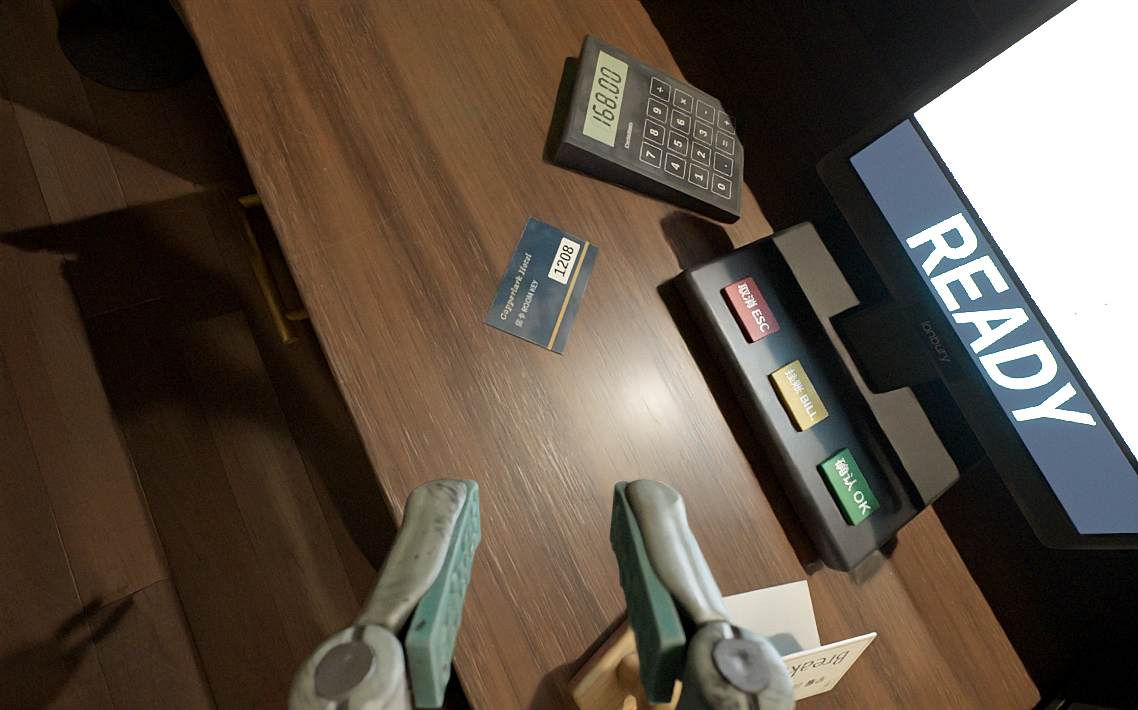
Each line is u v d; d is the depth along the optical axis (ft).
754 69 1.295
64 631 2.788
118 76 3.700
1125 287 0.630
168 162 3.672
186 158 3.718
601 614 0.797
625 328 0.961
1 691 2.650
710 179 1.080
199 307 3.456
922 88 0.735
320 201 0.857
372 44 0.978
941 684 0.939
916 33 1.369
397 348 0.823
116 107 3.677
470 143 0.978
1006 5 0.796
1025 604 1.052
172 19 3.948
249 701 2.935
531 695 0.736
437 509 0.256
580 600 0.794
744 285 0.957
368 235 0.864
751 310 0.948
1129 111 0.586
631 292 0.988
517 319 0.897
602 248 0.998
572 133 0.969
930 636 0.962
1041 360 0.714
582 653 0.772
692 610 0.203
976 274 0.743
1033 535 1.114
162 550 3.017
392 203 0.894
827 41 1.425
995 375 0.762
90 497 2.989
